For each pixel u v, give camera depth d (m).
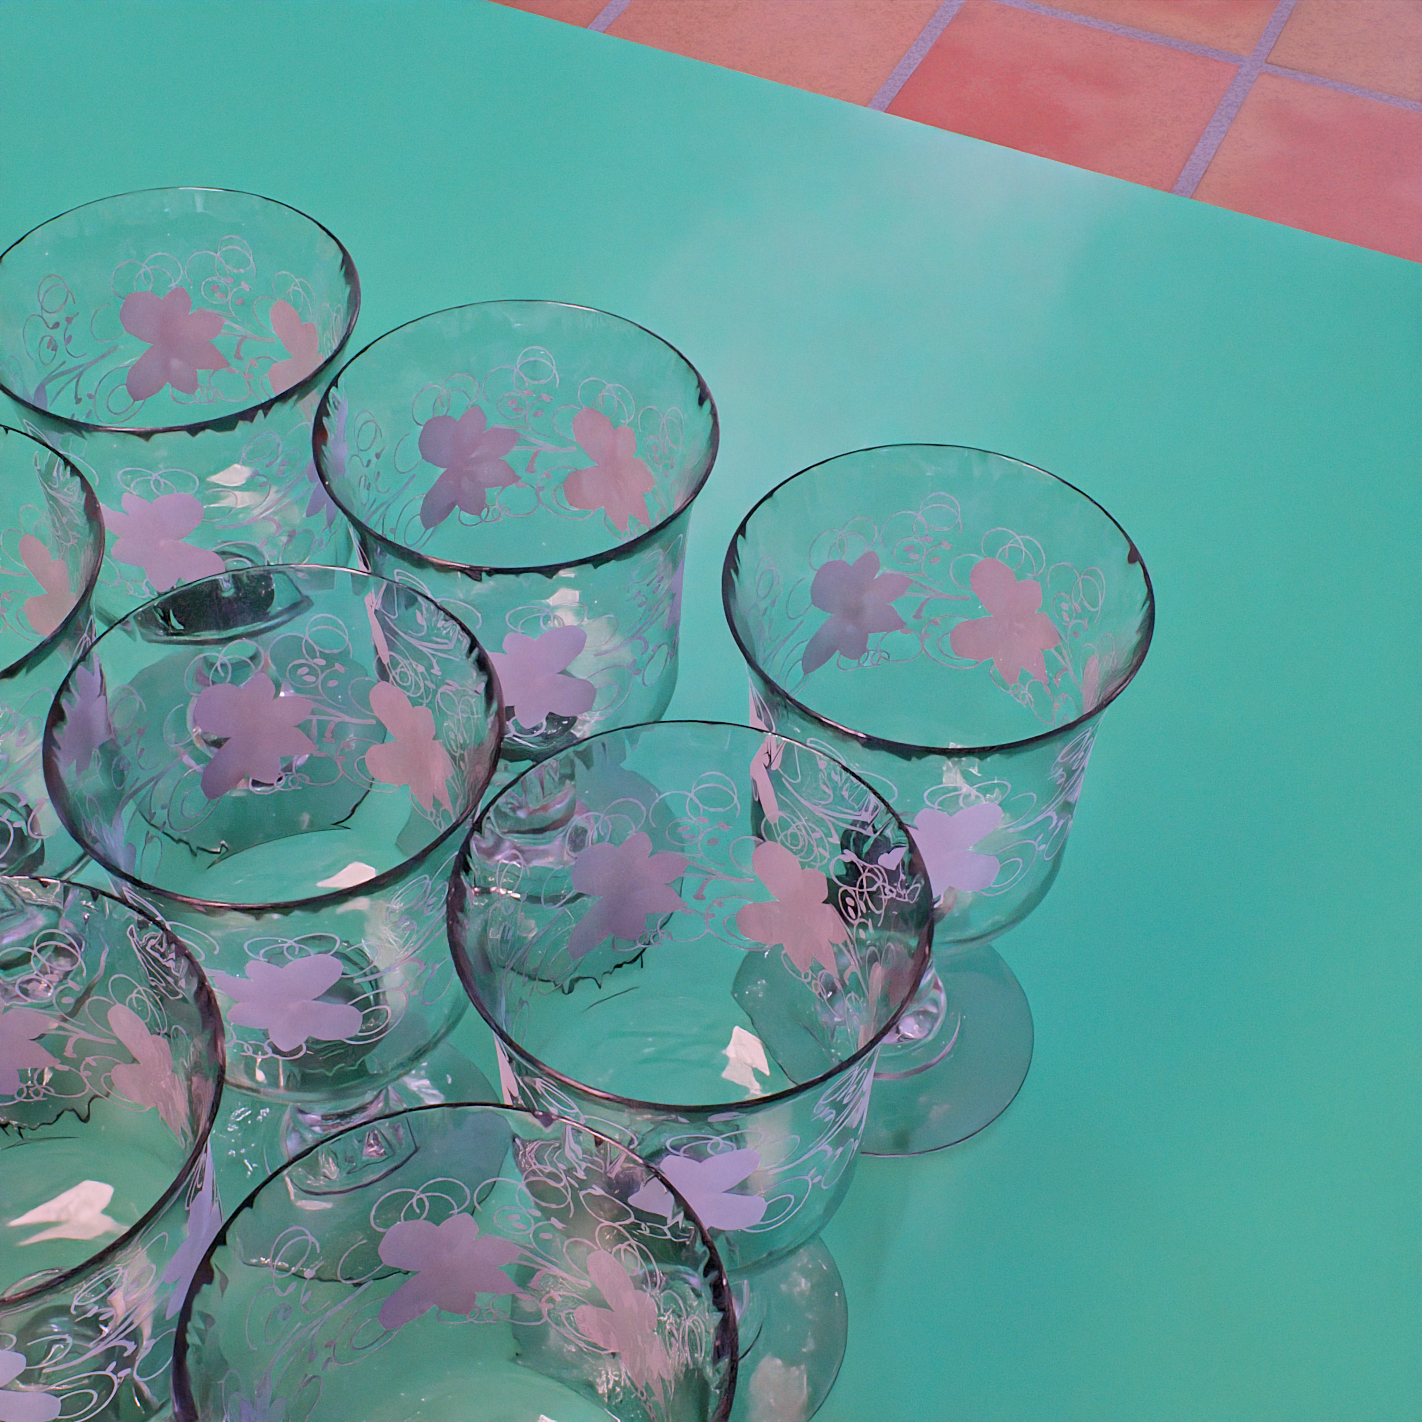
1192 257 0.779
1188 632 0.665
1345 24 2.409
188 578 0.533
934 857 0.470
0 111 0.823
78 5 0.869
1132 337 0.751
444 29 0.862
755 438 0.716
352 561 0.678
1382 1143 0.555
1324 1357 0.519
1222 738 0.639
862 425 0.721
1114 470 0.709
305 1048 0.454
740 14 2.404
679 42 2.369
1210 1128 0.557
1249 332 0.753
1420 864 0.611
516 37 0.859
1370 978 0.587
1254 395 0.733
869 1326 0.522
